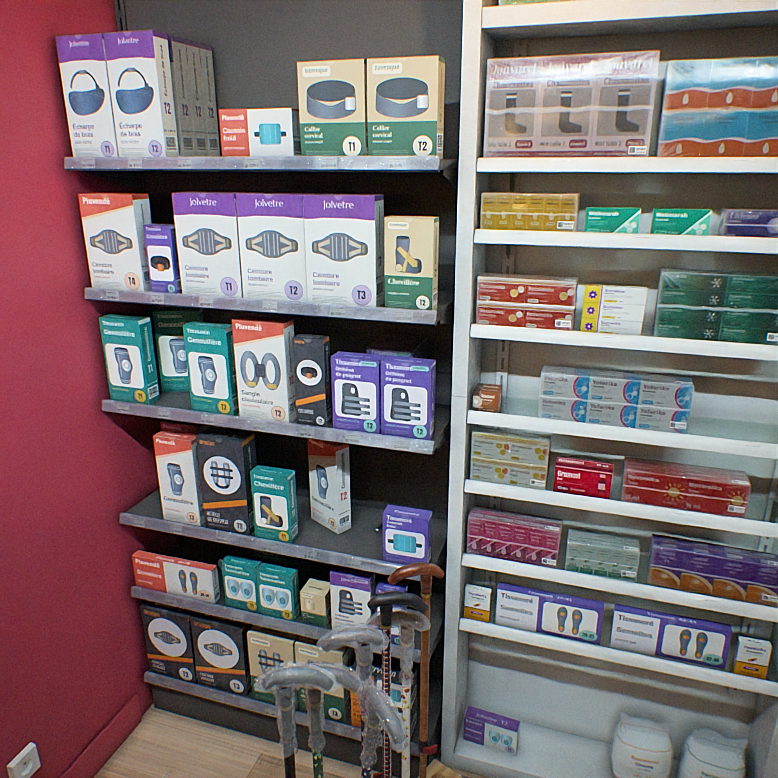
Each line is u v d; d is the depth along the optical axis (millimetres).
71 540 1905
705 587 1703
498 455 1759
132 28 1863
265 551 2088
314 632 1962
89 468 1945
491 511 1875
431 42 1632
